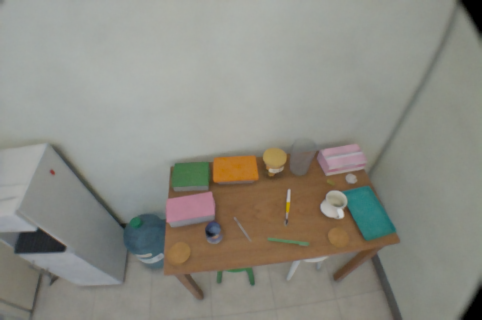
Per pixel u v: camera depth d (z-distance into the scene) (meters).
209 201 1.057
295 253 0.966
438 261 1.019
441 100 0.944
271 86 0.993
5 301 1.228
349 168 1.185
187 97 0.994
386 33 0.846
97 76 0.875
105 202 1.540
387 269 1.438
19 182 0.880
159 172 1.356
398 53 0.915
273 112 1.102
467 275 0.835
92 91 0.921
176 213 1.027
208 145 1.227
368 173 1.590
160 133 1.131
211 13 0.754
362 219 1.036
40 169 0.950
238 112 1.082
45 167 0.983
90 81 0.887
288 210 1.080
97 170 1.289
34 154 0.974
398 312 1.321
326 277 1.566
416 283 1.172
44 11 0.671
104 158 1.222
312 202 1.108
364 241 0.977
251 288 1.552
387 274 1.438
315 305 1.462
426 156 1.072
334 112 1.138
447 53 0.867
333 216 1.013
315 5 0.759
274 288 1.545
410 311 1.211
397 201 1.315
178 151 1.239
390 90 1.061
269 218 1.068
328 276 1.569
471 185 0.831
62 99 0.929
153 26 0.765
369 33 0.844
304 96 1.049
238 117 1.104
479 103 0.755
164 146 1.201
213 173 1.239
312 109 1.111
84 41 0.769
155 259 1.505
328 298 1.482
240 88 0.986
